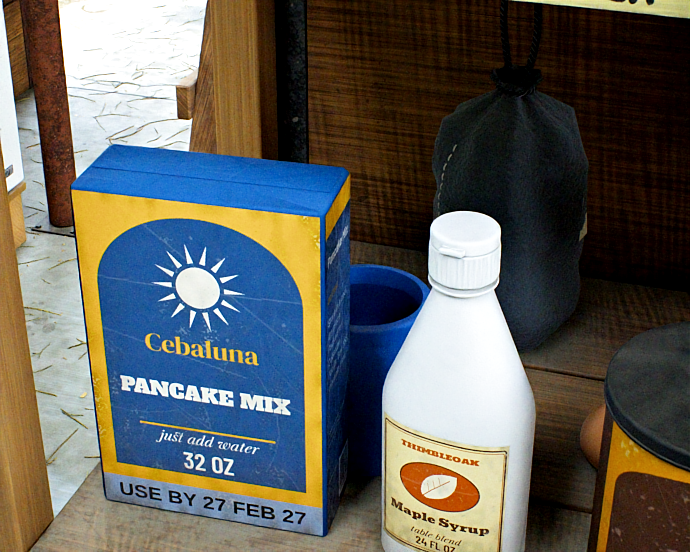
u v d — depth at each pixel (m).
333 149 1.017
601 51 0.911
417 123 0.983
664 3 0.463
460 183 0.836
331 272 0.660
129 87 3.896
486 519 0.663
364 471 0.777
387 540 0.707
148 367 0.701
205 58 3.080
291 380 0.682
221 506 0.737
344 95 0.991
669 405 0.611
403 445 0.662
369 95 0.985
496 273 0.613
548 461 0.791
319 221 0.631
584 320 0.934
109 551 0.720
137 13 4.515
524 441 0.645
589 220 0.976
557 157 0.821
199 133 3.133
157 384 0.705
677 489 0.590
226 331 0.677
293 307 0.659
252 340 0.675
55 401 2.471
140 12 4.524
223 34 0.951
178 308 0.677
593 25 0.904
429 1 0.934
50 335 2.677
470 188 0.832
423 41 0.950
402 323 0.760
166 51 4.172
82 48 4.202
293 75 0.997
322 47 0.978
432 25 0.942
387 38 0.958
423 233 1.026
